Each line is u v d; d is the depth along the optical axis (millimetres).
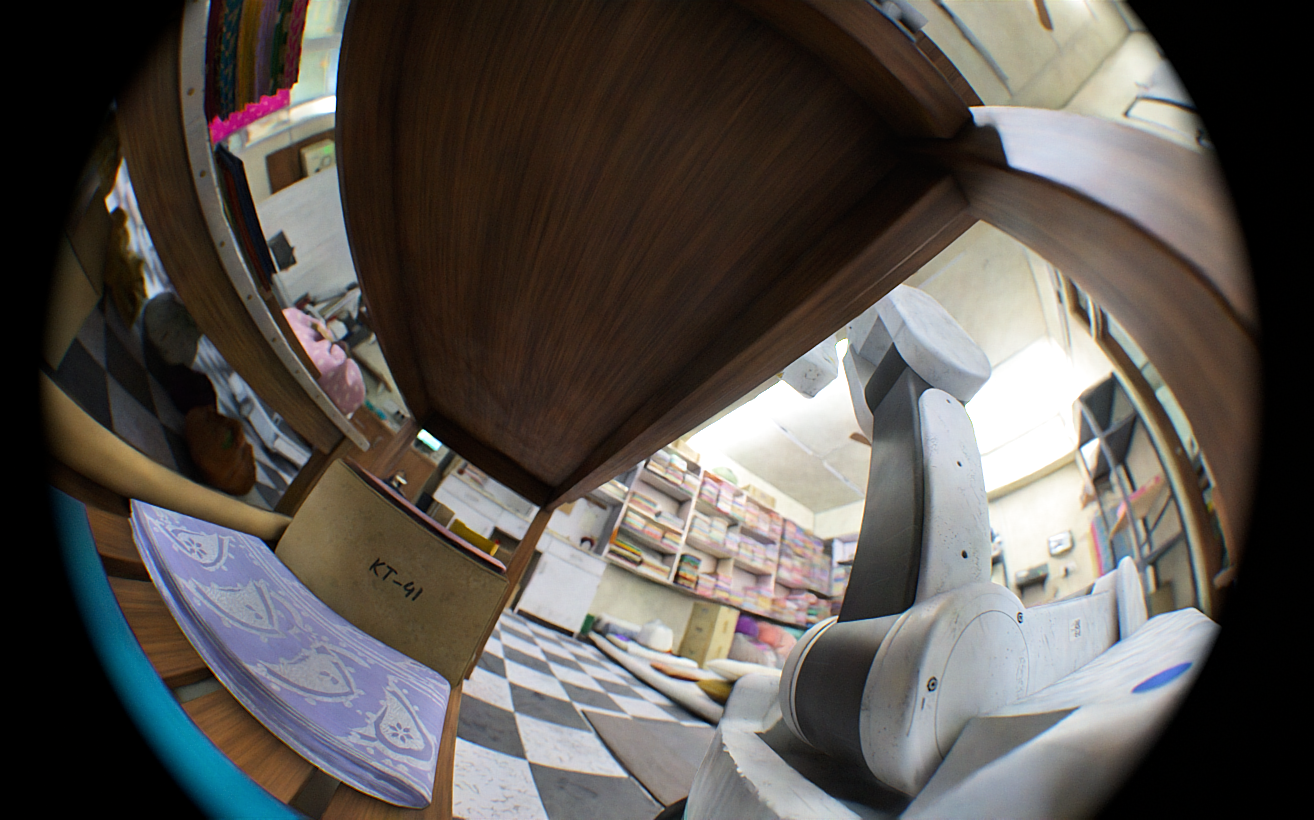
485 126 207
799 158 169
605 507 3145
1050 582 1024
